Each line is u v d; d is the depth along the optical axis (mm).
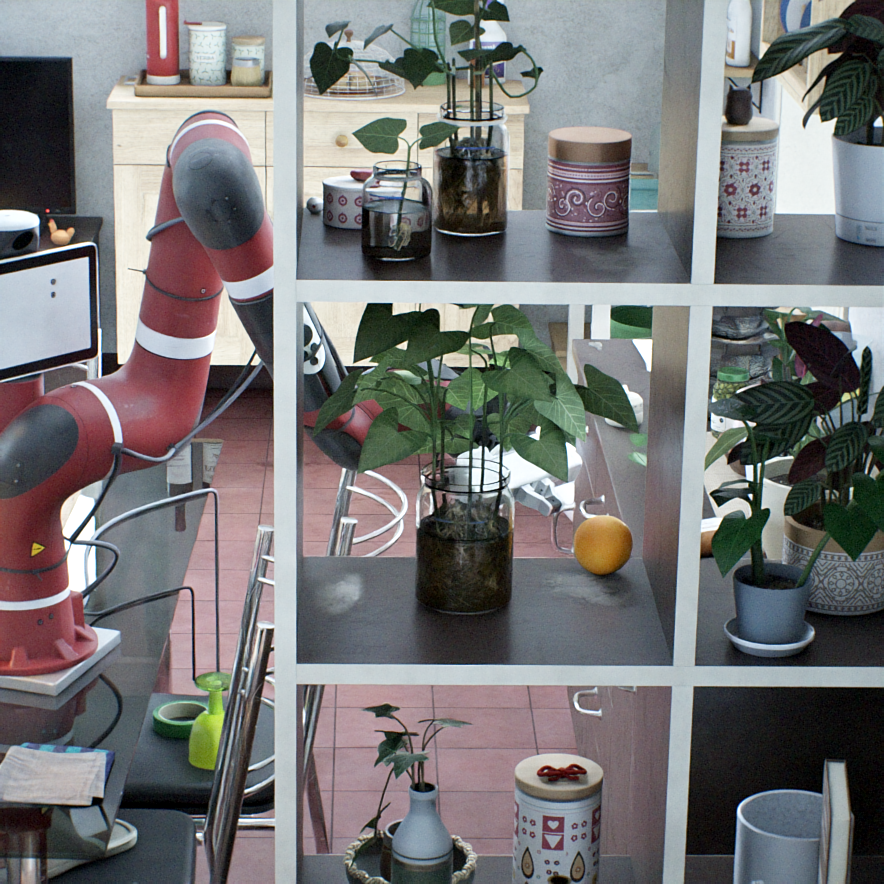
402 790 5041
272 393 7539
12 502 3492
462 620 3241
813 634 3163
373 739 5264
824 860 3235
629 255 3096
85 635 3660
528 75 3202
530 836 3408
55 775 3282
